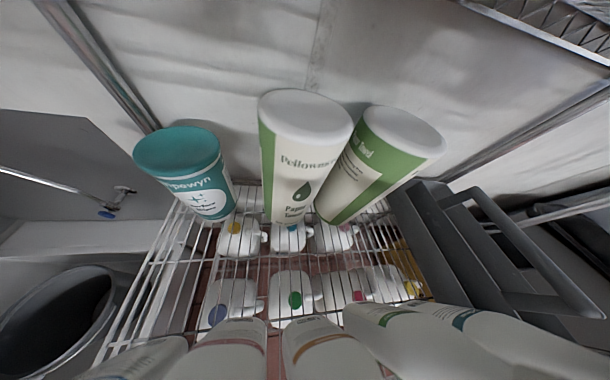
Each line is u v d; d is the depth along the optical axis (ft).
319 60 0.657
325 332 0.592
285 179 0.610
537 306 0.818
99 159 1.052
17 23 0.505
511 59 0.713
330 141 0.452
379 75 0.732
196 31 0.556
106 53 0.588
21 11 0.484
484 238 1.250
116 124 0.845
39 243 1.671
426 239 1.132
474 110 0.943
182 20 0.530
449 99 0.867
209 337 0.527
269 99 0.520
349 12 0.545
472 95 0.856
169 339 0.665
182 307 1.997
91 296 1.881
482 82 0.797
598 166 1.679
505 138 1.185
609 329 1.487
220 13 0.523
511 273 1.100
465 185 1.872
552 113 1.004
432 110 0.922
